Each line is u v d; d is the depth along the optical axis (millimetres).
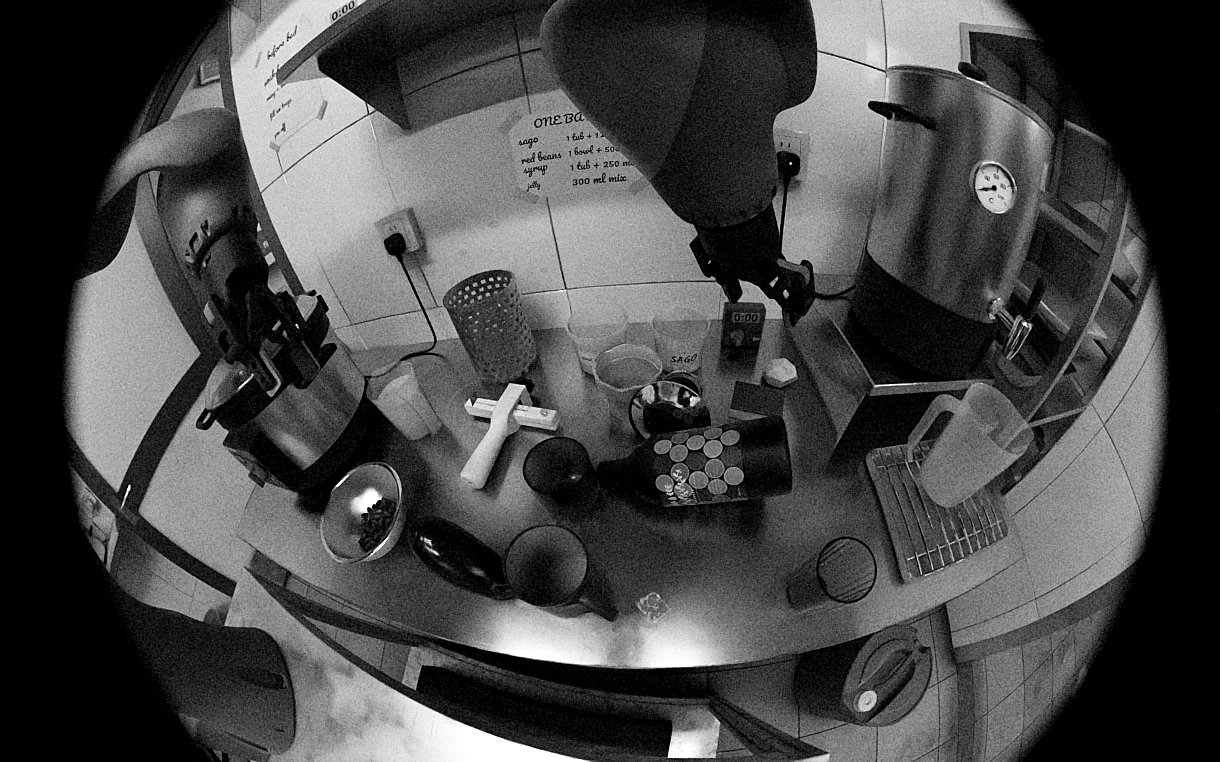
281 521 399
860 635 242
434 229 545
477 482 420
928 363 312
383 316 693
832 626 260
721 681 756
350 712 195
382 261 586
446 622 308
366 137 389
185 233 101
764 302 636
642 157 184
